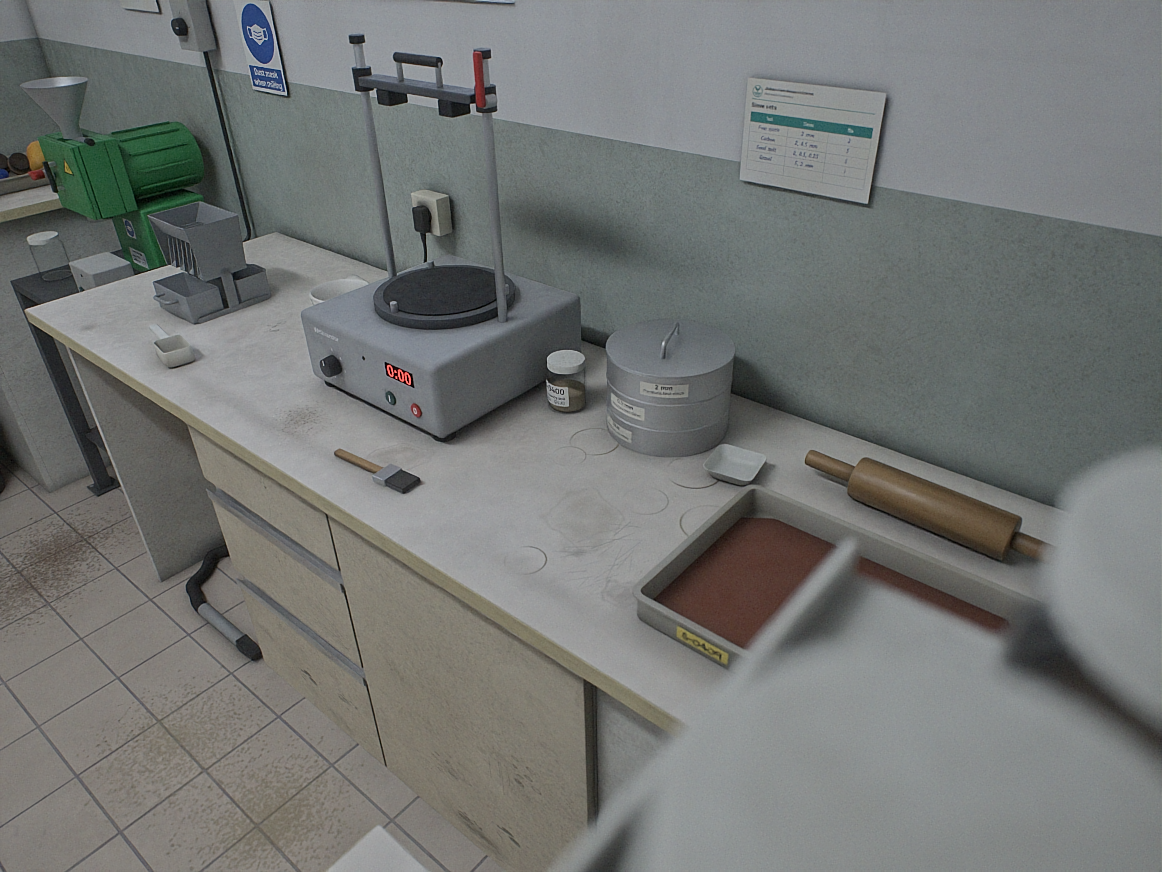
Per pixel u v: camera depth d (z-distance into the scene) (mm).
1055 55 977
